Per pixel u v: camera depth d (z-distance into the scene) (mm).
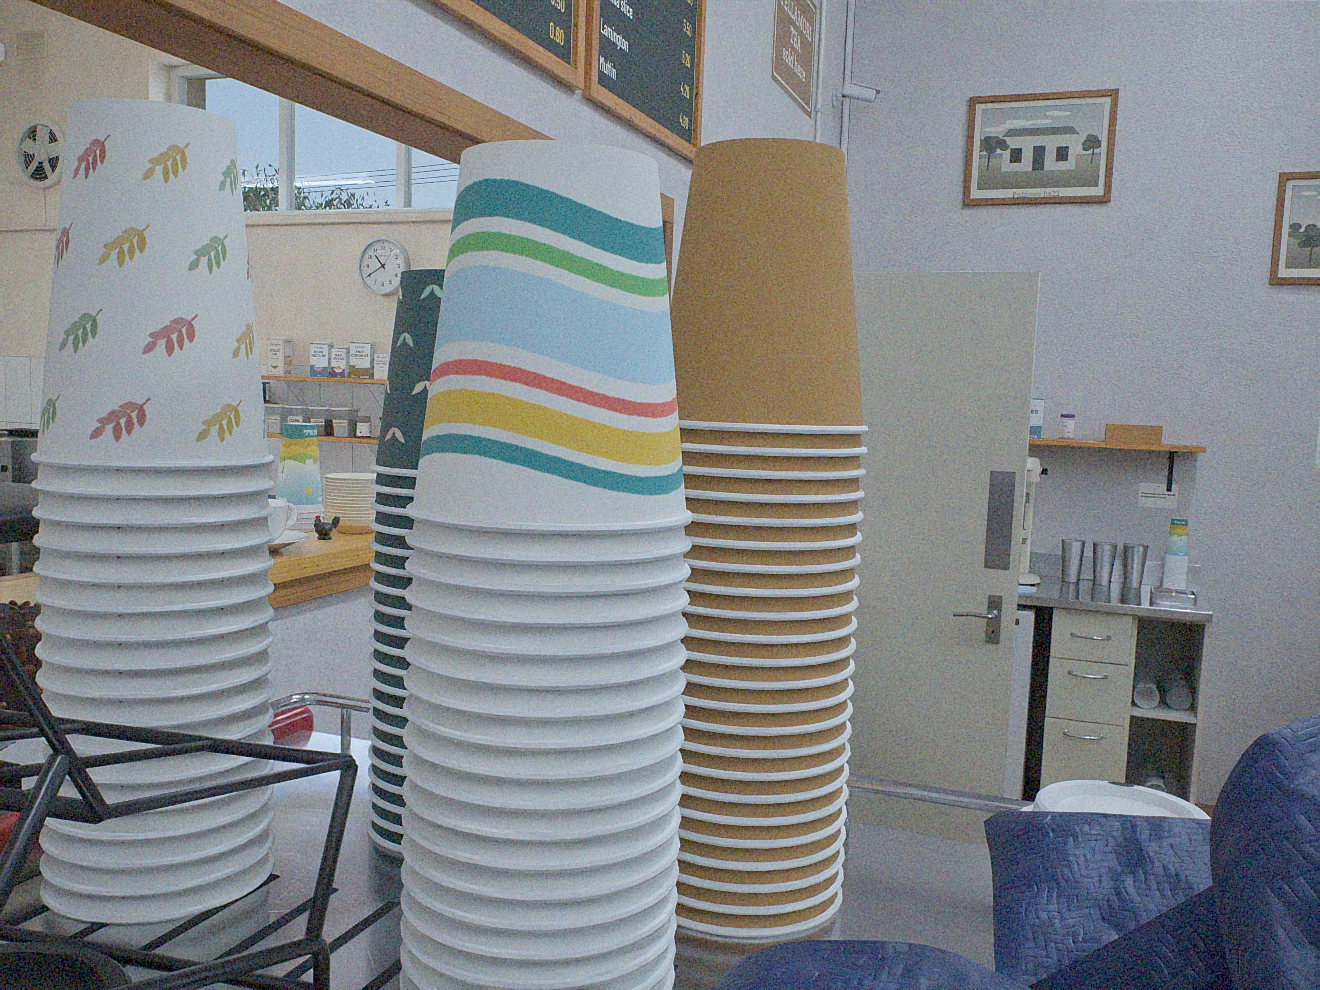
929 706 3568
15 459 6352
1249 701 4720
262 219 6290
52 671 435
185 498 427
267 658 476
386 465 501
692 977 410
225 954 413
